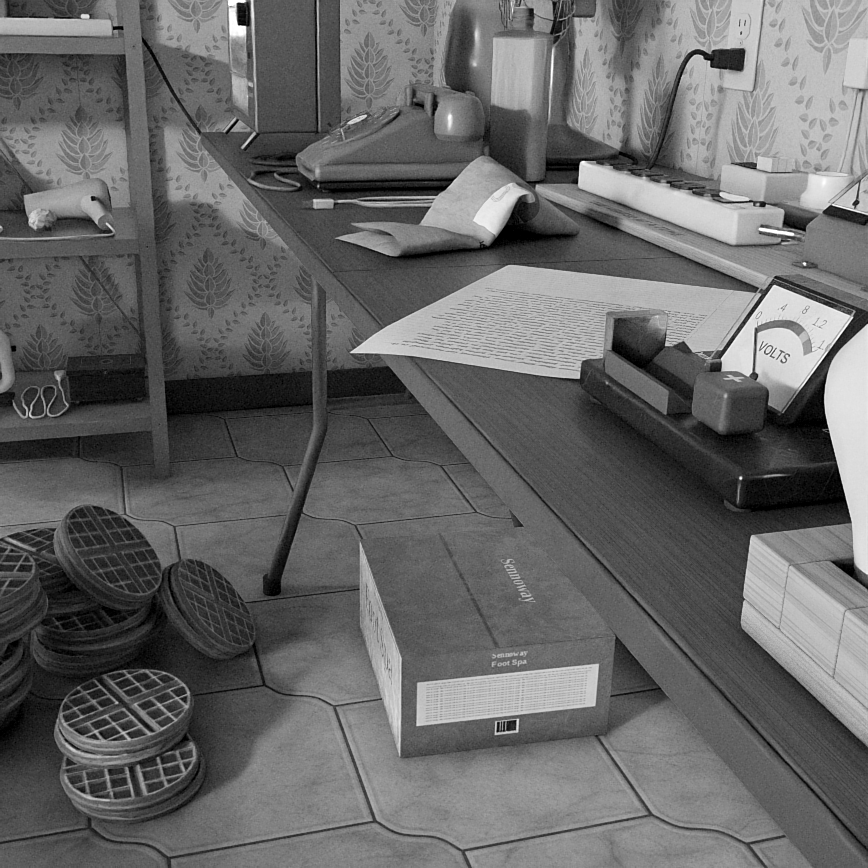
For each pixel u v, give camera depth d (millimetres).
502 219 1003
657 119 1643
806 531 381
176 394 2776
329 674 1721
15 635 1449
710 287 881
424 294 840
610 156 1590
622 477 515
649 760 1539
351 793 1461
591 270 931
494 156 1431
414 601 1616
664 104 1619
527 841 1383
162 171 2597
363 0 2592
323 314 1802
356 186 1296
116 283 2655
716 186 1323
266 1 1538
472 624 1559
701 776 1509
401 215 1161
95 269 2630
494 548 1780
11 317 2614
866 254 843
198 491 2360
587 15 1567
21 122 2477
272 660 1755
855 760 322
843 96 1233
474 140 1271
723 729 350
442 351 698
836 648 337
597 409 603
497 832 1397
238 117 1766
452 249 986
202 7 2501
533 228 1042
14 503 2284
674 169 1556
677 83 1400
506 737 1556
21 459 2504
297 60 1576
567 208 1225
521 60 1362
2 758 1514
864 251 845
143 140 2174
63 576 1627
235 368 2808
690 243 987
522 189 1010
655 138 1653
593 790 1477
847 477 337
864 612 330
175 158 2595
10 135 2480
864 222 860
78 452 2550
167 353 2747
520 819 1421
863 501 334
